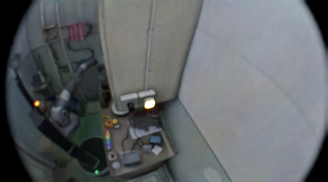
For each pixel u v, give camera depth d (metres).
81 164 1.086
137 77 0.500
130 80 0.494
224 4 0.291
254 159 0.289
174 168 1.084
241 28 0.271
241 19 0.261
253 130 0.296
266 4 0.175
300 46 0.135
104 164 1.188
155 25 0.368
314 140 0.104
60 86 1.596
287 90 0.190
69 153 0.676
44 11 0.699
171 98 0.738
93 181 1.141
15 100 0.532
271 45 0.207
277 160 0.209
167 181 1.384
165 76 0.573
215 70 0.408
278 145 0.214
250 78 0.287
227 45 0.334
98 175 1.086
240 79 0.319
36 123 0.394
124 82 0.487
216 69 0.402
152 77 0.540
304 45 0.124
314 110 0.118
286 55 0.177
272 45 0.205
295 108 0.172
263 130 0.263
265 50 0.226
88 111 1.960
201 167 0.604
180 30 0.422
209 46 0.407
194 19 0.408
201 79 0.490
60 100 0.654
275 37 0.190
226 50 0.343
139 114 0.878
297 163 0.140
